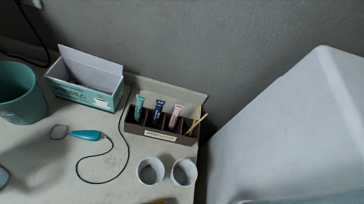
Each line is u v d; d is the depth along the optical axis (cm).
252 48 51.0
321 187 30.2
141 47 56.6
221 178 64.3
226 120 84.6
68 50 54.8
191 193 56.1
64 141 55.1
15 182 47.5
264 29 46.2
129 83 69.7
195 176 51.9
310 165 33.0
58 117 58.4
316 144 33.0
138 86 70.4
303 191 33.1
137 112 58.0
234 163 58.3
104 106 59.9
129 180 53.8
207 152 84.0
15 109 46.6
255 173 47.2
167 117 62.0
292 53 50.7
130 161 56.6
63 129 56.8
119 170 54.5
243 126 58.8
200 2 43.1
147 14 47.5
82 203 48.5
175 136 58.0
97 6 48.0
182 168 58.0
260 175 45.1
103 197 50.2
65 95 59.0
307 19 42.9
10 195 45.9
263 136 47.8
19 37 61.4
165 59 59.0
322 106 33.8
